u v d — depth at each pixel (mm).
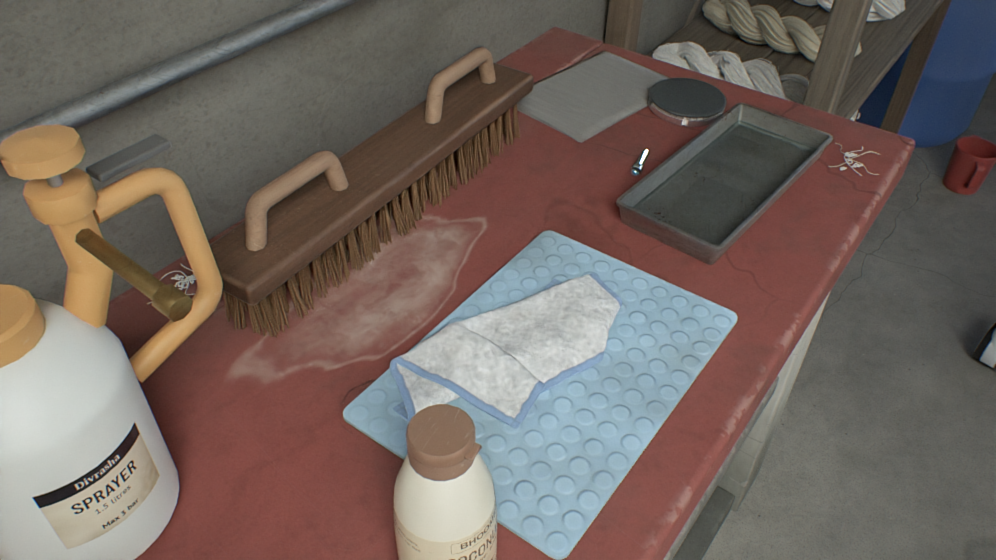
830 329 1809
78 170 471
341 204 747
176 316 443
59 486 479
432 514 463
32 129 452
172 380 693
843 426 1603
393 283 790
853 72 1507
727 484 1421
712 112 1016
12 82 613
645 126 1021
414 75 1011
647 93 1079
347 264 811
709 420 667
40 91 634
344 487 614
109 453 497
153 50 700
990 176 2280
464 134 860
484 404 665
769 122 994
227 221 852
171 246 804
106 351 498
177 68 689
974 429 1602
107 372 490
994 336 1663
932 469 1528
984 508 1466
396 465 630
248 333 736
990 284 1931
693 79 1077
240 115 808
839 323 1824
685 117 1011
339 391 685
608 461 629
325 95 896
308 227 720
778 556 1389
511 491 607
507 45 1160
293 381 693
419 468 451
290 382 692
